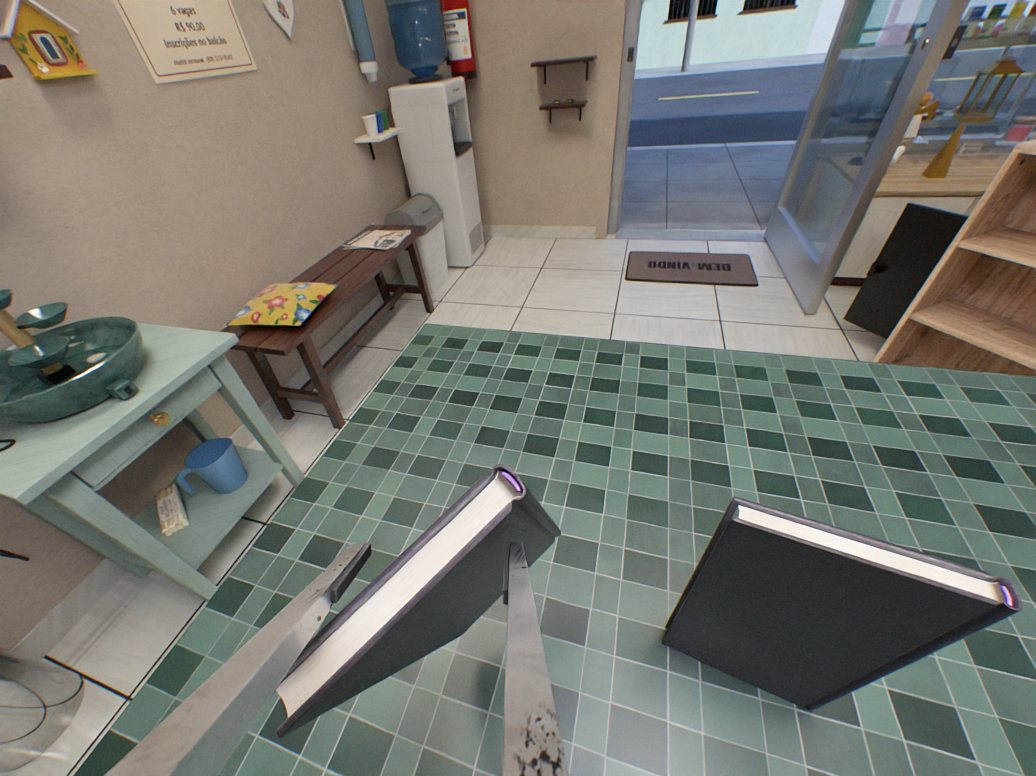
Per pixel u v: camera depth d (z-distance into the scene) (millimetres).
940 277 1251
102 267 1103
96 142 1055
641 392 573
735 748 289
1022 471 426
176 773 71
